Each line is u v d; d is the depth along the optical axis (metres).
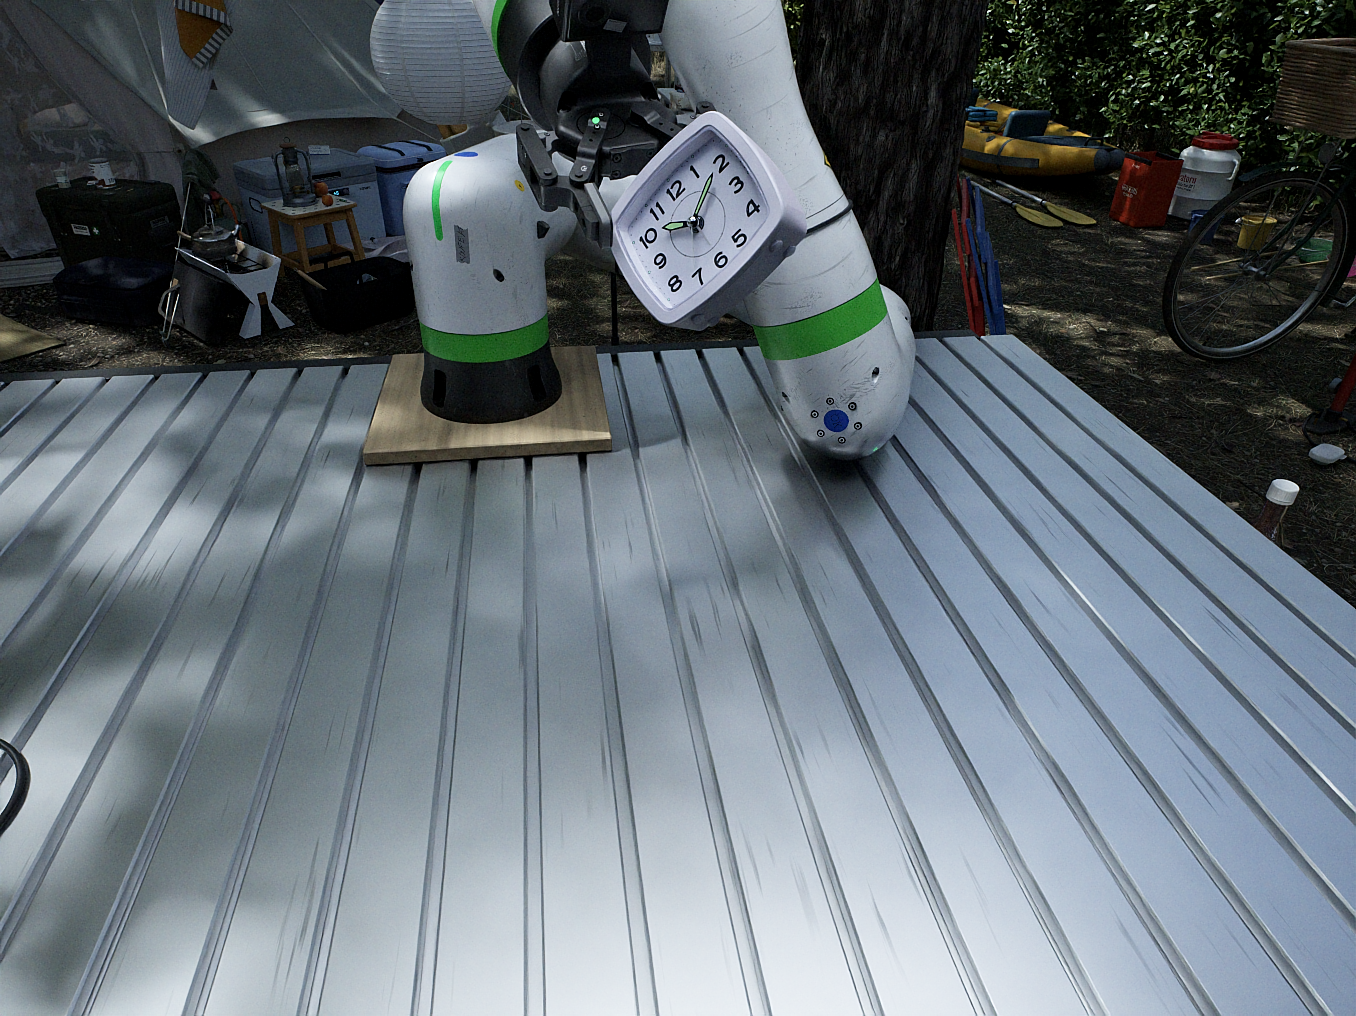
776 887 0.487
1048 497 0.849
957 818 0.527
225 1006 0.429
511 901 0.478
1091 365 3.324
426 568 0.731
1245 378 3.238
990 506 0.823
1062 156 5.409
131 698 0.615
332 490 0.833
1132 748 0.575
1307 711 0.605
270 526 0.781
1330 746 0.579
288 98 4.547
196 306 3.379
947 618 0.685
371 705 0.616
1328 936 0.467
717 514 0.806
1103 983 0.444
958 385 1.050
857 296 0.769
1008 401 1.019
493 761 0.560
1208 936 0.466
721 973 0.446
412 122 5.376
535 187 0.556
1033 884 0.493
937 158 1.808
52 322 3.572
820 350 0.781
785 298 0.766
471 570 0.730
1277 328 3.324
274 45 4.644
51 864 0.494
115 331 3.496
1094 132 7.581
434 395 0.926
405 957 0.451
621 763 0.575
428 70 2.298
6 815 0.516
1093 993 0.441
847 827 0.521
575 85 0.568
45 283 3.979
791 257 0.749
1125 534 0.786
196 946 0.455
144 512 0.798
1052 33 7.148
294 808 0.528
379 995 0.435
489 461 0.883
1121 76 6.780
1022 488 0.851
